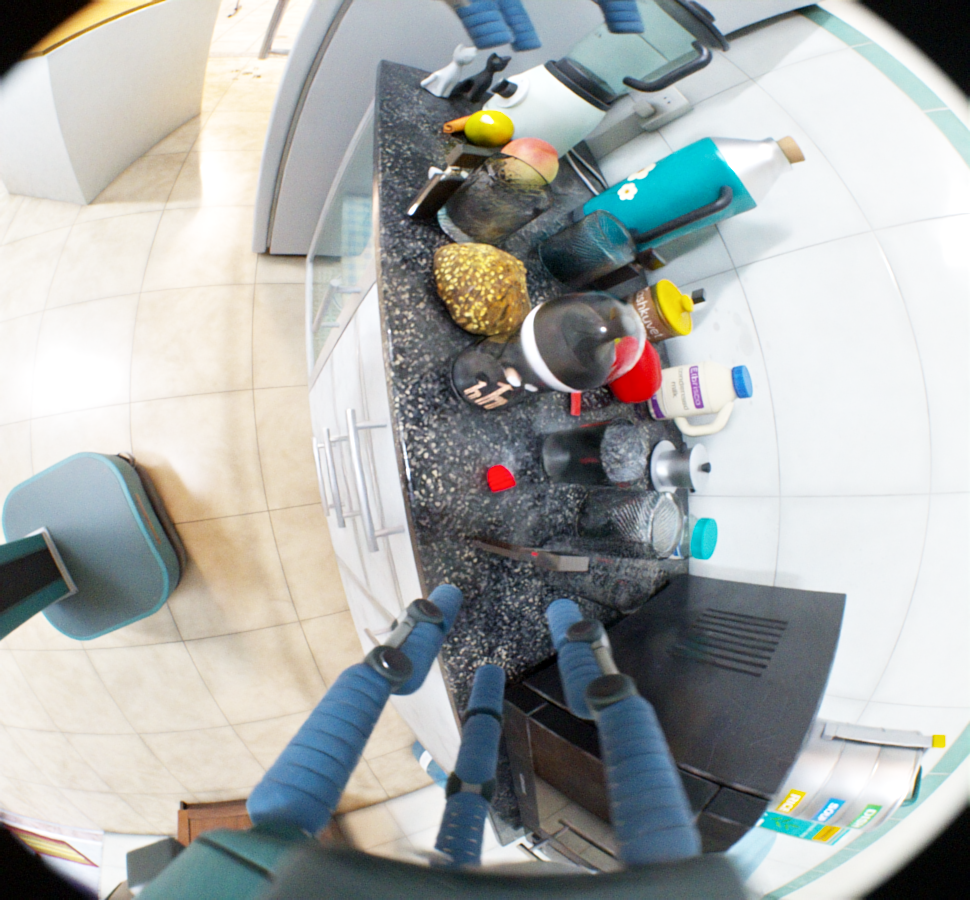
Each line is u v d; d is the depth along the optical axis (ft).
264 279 3.007
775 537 1.353
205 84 1.903
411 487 0.909
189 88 1.428
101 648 1.749
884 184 0.429
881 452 0.864
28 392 1.538
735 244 1.259
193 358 2.638
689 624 1.123
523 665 1.068
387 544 1.433
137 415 2.320
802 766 0.393
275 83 2.595
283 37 2.284
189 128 2.081
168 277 2.412
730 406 1.235
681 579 1.548
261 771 2.325
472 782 0.270
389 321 0.900
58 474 1.360
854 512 0.988
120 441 2.212
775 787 0.272
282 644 2.881
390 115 0.903
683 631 1.088
